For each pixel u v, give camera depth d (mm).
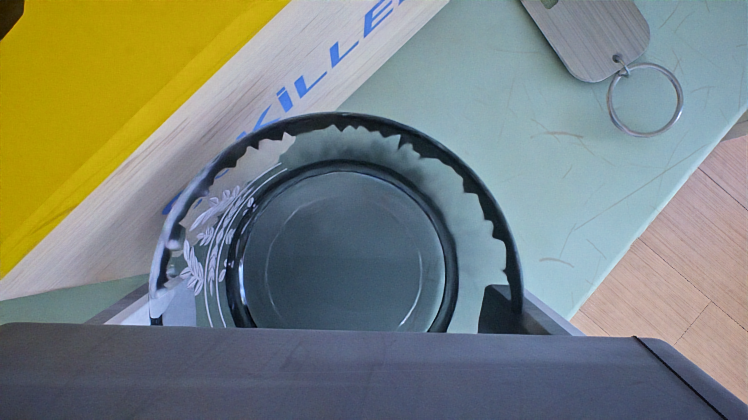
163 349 56
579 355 58
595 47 184
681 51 190
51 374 50
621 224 190
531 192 189
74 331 59
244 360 54
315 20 104
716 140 191
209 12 73
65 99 73
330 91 158
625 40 184
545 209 190
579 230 190
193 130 101
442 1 177
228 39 77
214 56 77
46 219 78
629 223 190
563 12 185
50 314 186
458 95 188
